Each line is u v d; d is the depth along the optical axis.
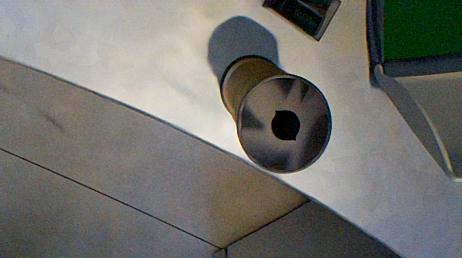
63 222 1.370
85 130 1.187
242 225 1.172
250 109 0.142
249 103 0.141
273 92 0.136
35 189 1.340
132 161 1.189
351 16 0.167
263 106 0.140
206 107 0.224
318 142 0.138
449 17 0.141
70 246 1.409
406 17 0.148
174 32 0.209
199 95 0.222
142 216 1.267
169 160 1.150
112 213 1.295
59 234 1.399
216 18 0.197
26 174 1.323
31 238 1.445
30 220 1.408
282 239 1.017
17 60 0.246
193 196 1.180
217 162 1.106
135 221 1.284
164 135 1.119
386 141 0.191
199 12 0.198
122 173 1.218
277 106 0.138
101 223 1.326
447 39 0.145
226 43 0.202
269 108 0.139
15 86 1.183
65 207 1.339
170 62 0.218
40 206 1.367
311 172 0.220
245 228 1.173
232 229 1.189
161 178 1.186
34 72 1.144
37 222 1.403
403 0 0.145
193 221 1.219
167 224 1.253
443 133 0.132
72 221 1.357
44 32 0.232
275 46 0.193
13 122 1.245
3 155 1.314
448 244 0.201
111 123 1.151
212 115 0.226
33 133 1.243
